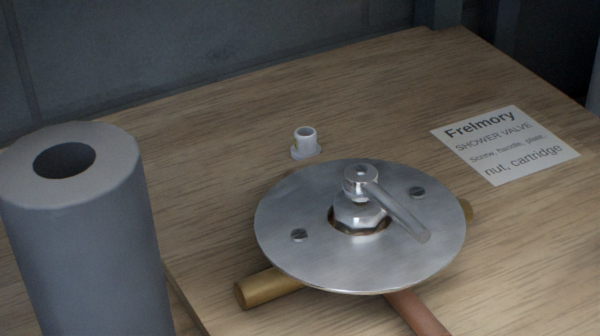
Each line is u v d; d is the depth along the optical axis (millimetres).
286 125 815
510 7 998
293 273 567
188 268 646
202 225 682
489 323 594
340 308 609
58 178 368
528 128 766
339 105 838
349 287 556
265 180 722
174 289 653
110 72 866
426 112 824
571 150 740
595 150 771
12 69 811
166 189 749
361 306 610
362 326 596
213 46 905
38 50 811
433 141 756
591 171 718
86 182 336
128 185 341
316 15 940
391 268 566
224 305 616
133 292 373
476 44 923
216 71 929
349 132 803
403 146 752
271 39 934
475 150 743
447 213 606
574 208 682
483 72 878
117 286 365
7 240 708
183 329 626
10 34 787
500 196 696
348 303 613
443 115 786
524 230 664
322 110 833
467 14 1043
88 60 845
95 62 850
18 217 334
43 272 354
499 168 723
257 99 852
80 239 340
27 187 335
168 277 657
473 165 727
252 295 592
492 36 1023
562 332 585
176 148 795
